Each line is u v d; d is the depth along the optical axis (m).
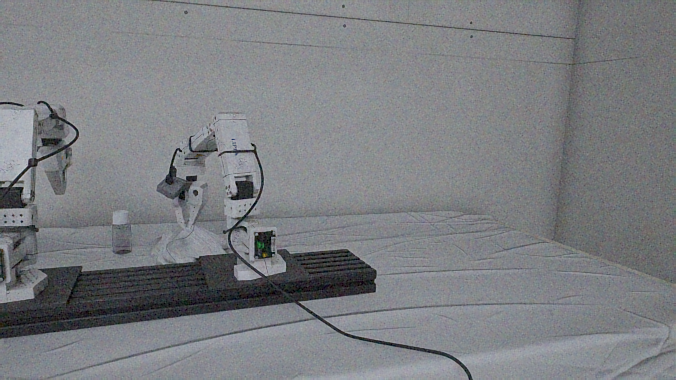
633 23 1.338
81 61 1.111
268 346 0.620
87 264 0.920
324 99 1.309
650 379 0.696
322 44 1.282
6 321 0.624
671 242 1.252
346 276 0.787
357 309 0.744
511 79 1.487
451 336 0.655
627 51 1.358
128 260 0.951
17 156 0.682
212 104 1.219
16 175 0.677
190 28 1.172
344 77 1.316
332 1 1.271
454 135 1.456
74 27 1.095
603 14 1.431
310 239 1.141
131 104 1.159
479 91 1.458
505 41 1.458
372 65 1.336
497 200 1.547
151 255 0.976
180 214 0.957
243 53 1.222
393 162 1.407
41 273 0.689
